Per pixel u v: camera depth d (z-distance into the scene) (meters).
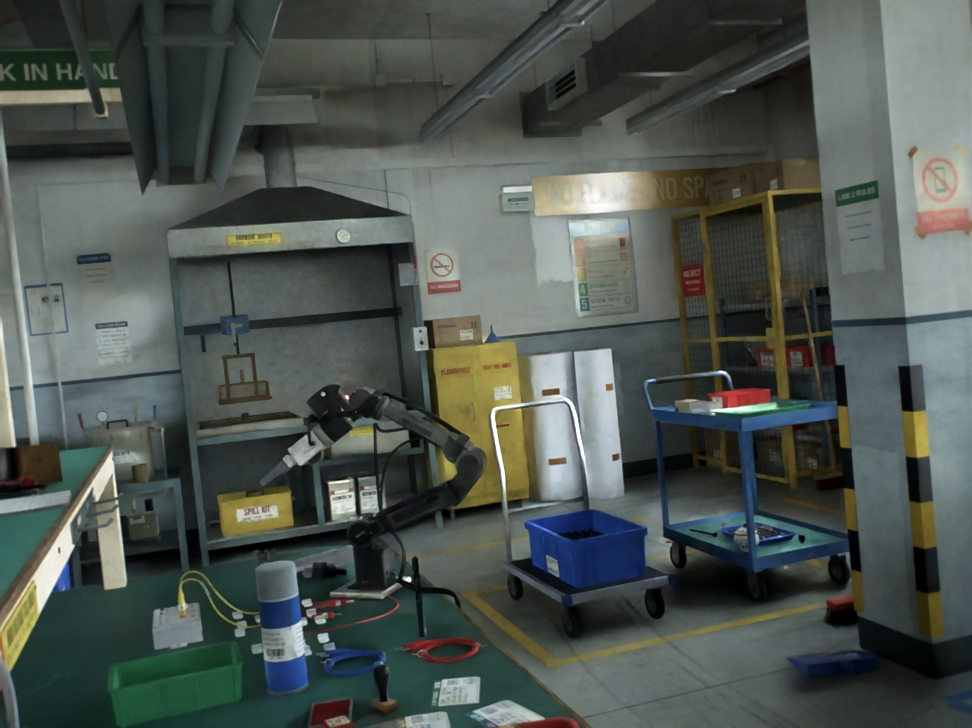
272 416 6.265
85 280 6.188
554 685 3.390
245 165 6.497
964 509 3.156
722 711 3.041
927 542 3.102
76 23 1.699
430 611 1.900
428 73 6.890
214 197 6.436
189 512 6.399
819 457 6.753
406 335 6.575
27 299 6.082
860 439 3.344
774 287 6.311
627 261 7.385
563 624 3.915
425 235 6.891
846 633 3.619
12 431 2.296
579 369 6.660
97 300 6.213
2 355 2.275
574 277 7.243
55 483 1.725
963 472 3.153
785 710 3.004
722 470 7.161
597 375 6.601
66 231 6.153
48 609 2.206
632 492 6.795
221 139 2.018
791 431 6.342
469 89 5.490
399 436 6.232
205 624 1.962
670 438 7.516
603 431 6.614
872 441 3.287
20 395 6.076
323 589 2.145
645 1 6.514
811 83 7.193
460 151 6.968
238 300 6.438
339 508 6.063
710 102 7.607
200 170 2.289
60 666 1.782
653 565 4.831
